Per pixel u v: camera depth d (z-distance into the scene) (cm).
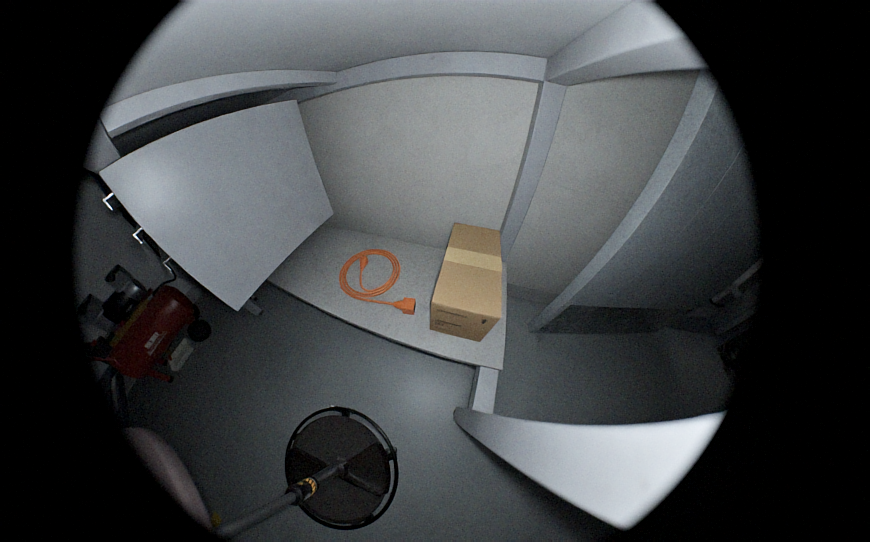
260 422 41.3
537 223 51.4
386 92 38.6
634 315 44.1
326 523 18.1
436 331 44.0
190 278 74.4
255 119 27.3
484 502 26.9
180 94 9.1
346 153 56.4
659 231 21.8
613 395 41.0
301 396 51.1
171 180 15.9
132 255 38.5
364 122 46.6
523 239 57.6
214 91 13.1
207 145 20.2
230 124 22.8
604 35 6.3
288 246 47.2
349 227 85.8
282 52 14.8
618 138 25.7
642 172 26.9
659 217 20.1
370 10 10.4
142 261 44.2
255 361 58.3
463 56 24.7
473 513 24.8
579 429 6.7
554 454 7.3
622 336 56.9
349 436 37.0
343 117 46.8
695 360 33.4
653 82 13.6
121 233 31.7
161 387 36.1
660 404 30.2
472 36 17.3
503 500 26.3
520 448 11.2
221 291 29.2
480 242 44.5
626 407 35.9
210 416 36.9
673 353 41.7
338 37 15.4
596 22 6.4
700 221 15.6
